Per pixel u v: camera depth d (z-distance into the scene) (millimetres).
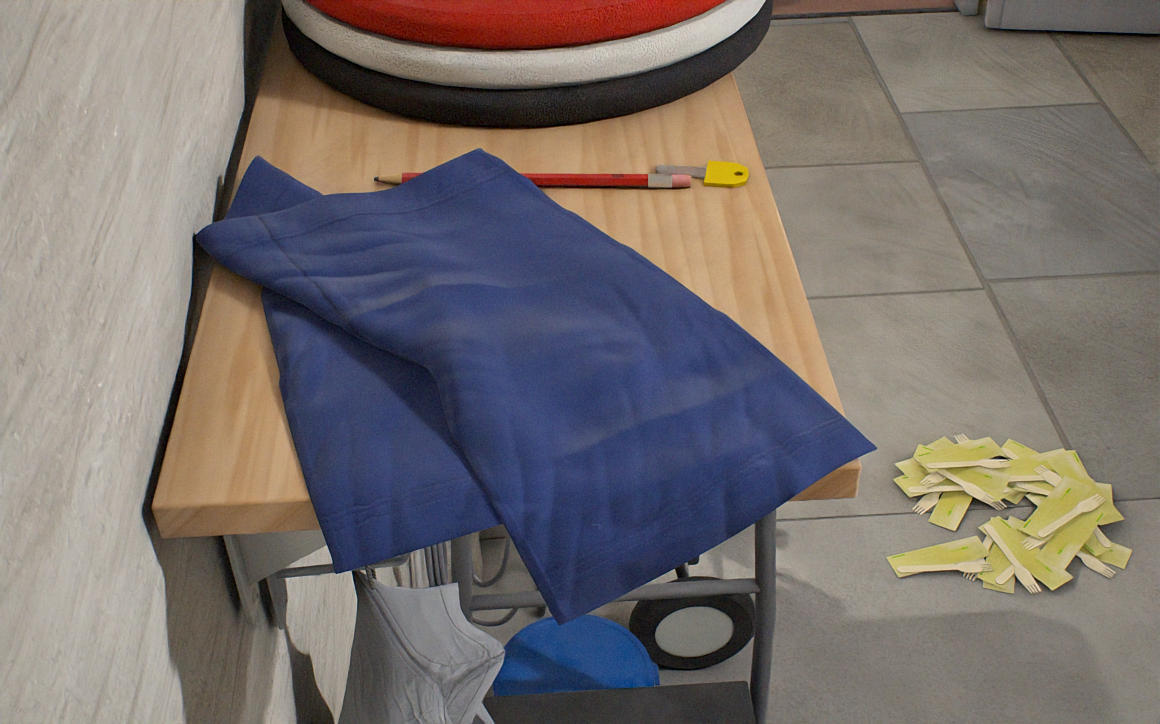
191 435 584
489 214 711
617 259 677
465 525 548
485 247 687
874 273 2952
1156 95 3555
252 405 598
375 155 765
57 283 474
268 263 661
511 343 608
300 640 891
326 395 595
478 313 620
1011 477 2422
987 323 2807
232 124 782
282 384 604
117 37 559
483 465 557
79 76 511
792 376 605
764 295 656
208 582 664
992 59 3730
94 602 489
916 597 2236
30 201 460
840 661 2137
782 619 2204
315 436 576
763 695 1632
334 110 807
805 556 2311
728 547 2330
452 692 848
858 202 3175
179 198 663
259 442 579
